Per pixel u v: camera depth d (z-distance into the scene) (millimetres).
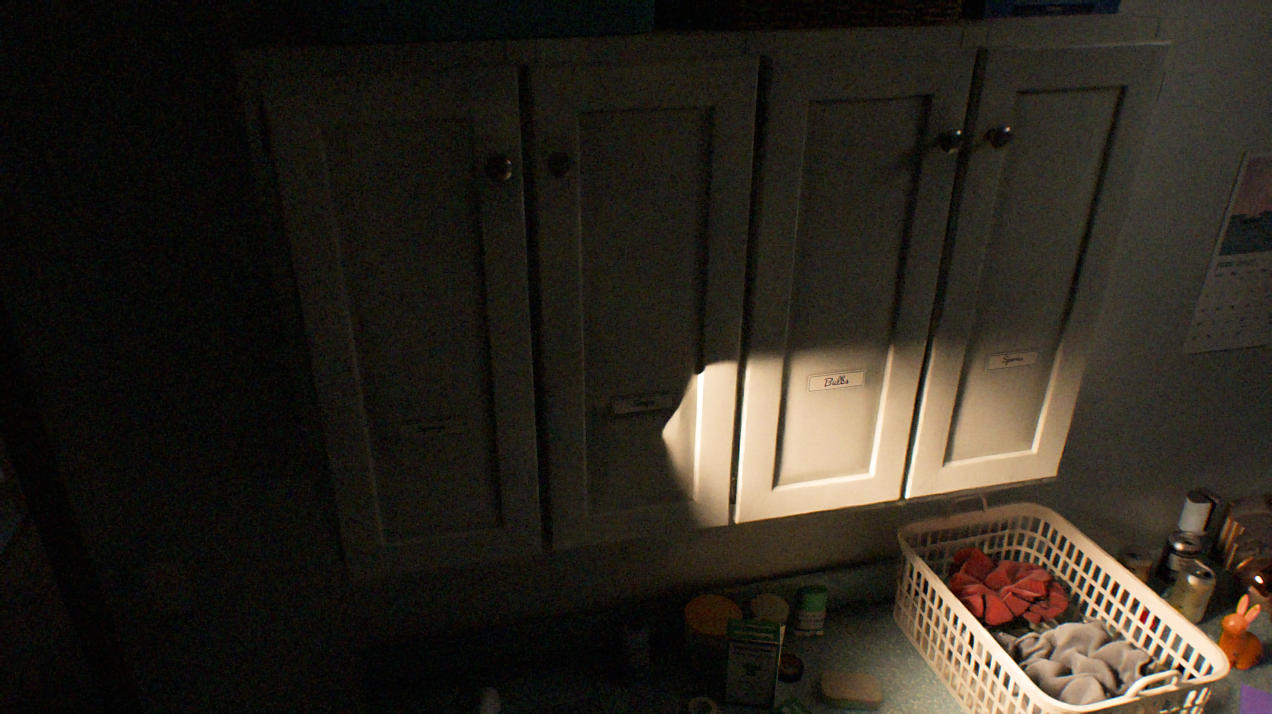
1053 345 1352
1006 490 1911
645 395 1215
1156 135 1598
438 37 984
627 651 1678
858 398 1305
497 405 1171
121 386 1371
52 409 1362
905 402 1326
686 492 1316
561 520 1278
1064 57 1135
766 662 1614
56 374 1340
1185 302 1790
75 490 1429
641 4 1020
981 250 1237
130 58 1178
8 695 2853
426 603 1690
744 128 1079
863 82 1088
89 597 1505
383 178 1009
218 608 1589
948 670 1746
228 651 1635
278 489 1511
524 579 1718
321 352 1082
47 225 1245
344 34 961
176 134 1231
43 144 1199
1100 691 1499
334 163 995
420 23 973
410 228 1042
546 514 1291
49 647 3042
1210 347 1855
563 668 1761
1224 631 1732
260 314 1370
